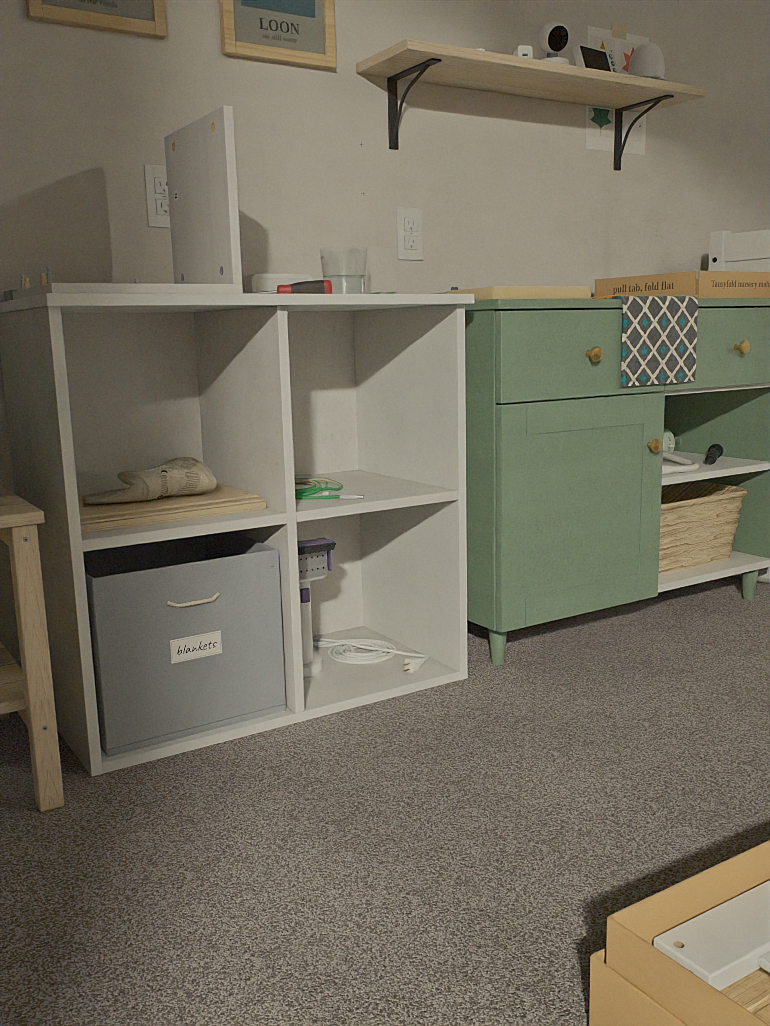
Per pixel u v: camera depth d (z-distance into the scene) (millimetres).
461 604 1871
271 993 1011
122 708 1549
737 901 986
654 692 1813
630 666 1954
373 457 2076
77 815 1399
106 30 1734
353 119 2026
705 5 2515
